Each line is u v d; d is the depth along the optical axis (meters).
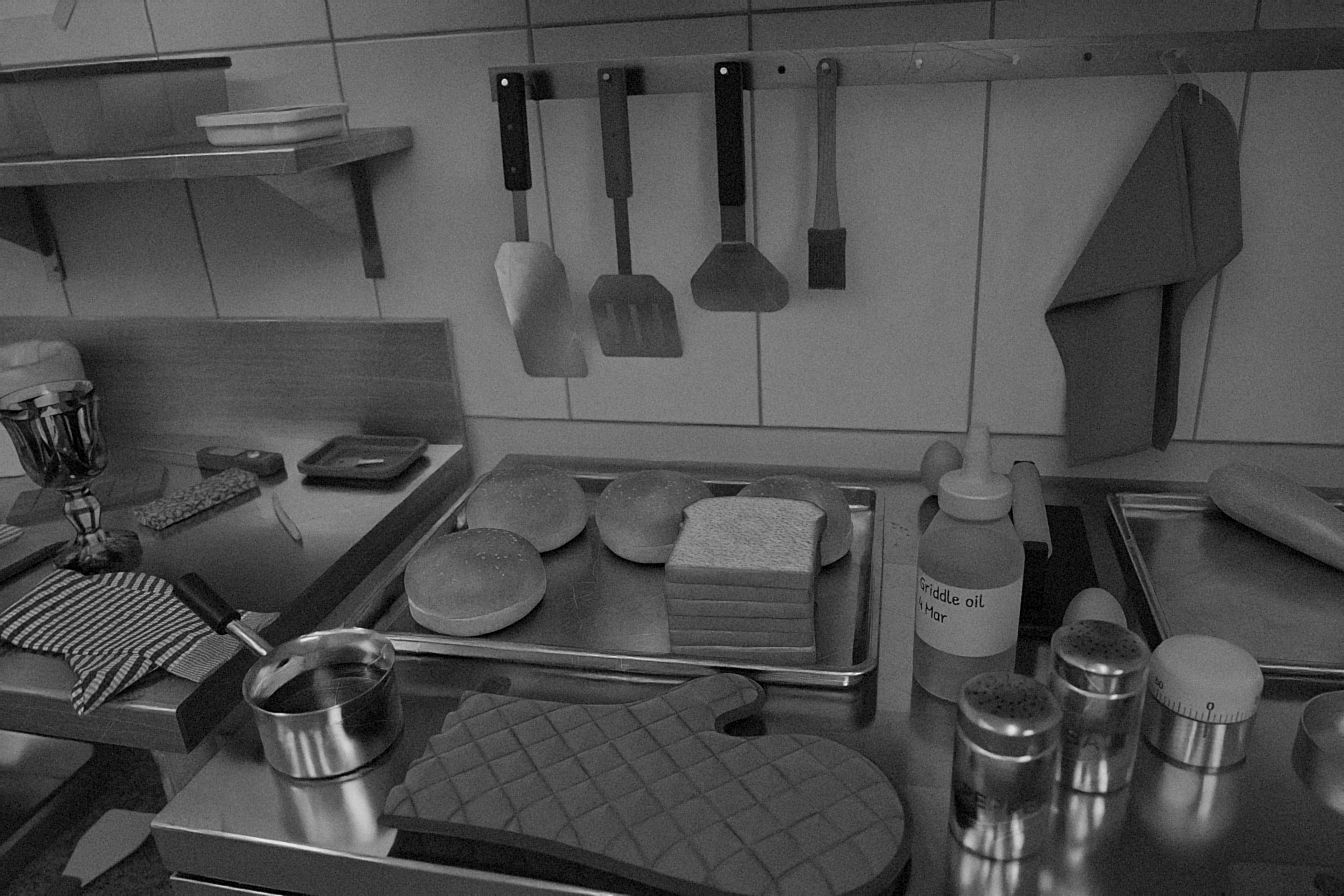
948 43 0.860
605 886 0.519
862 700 0.654
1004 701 0.505
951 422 0.996
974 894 0.501
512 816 0.539
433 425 1.118
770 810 0.528
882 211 0.930
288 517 0.947
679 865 0.502
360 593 1.270
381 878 0.549
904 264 0.944
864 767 0.556
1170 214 0.833
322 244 1.077
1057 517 0.861
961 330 0.957
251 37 1.001
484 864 0.538
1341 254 0.855
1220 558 0.794
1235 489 0.822
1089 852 0.522
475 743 0.592
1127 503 0.887
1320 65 0.802
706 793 0.542
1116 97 0.847
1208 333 0.907
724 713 0.622
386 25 0.966
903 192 0.919
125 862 1.158
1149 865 0.511
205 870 0.584
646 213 0.982
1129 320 0.874
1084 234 0.897
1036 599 0.724
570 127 0.965
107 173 0.857
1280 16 0.795
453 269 1.053
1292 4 0.790
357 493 1.012
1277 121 0.826
